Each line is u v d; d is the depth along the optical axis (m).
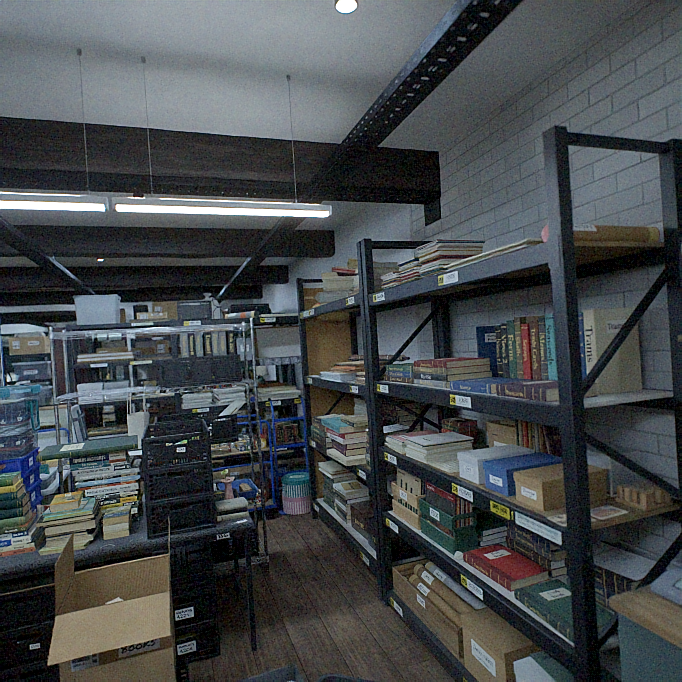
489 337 2.832
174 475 2.876
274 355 6.017
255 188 3.006
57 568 2.006
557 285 1.649
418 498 2.876
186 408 5.353
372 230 4.629
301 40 2.100
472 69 2.416
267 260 7.340
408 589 3.016
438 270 2.511
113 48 2.073
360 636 2.909
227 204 2.237
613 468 1.991
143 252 4.982
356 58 2.259
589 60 2.222
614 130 2.123
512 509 1.952
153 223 4.870
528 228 2.658
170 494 2.755
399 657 2.694
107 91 2.404
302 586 3.559
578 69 2.282
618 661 2.020
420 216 3.756
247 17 1.933
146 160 2.814
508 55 2.314
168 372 3.547
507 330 2.405
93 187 2.807
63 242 4.735
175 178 2.850
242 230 5.306
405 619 2.974
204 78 2.344
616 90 2.102
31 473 3.358
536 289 2.630
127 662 2.047
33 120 2.629
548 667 2.004
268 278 7.758
